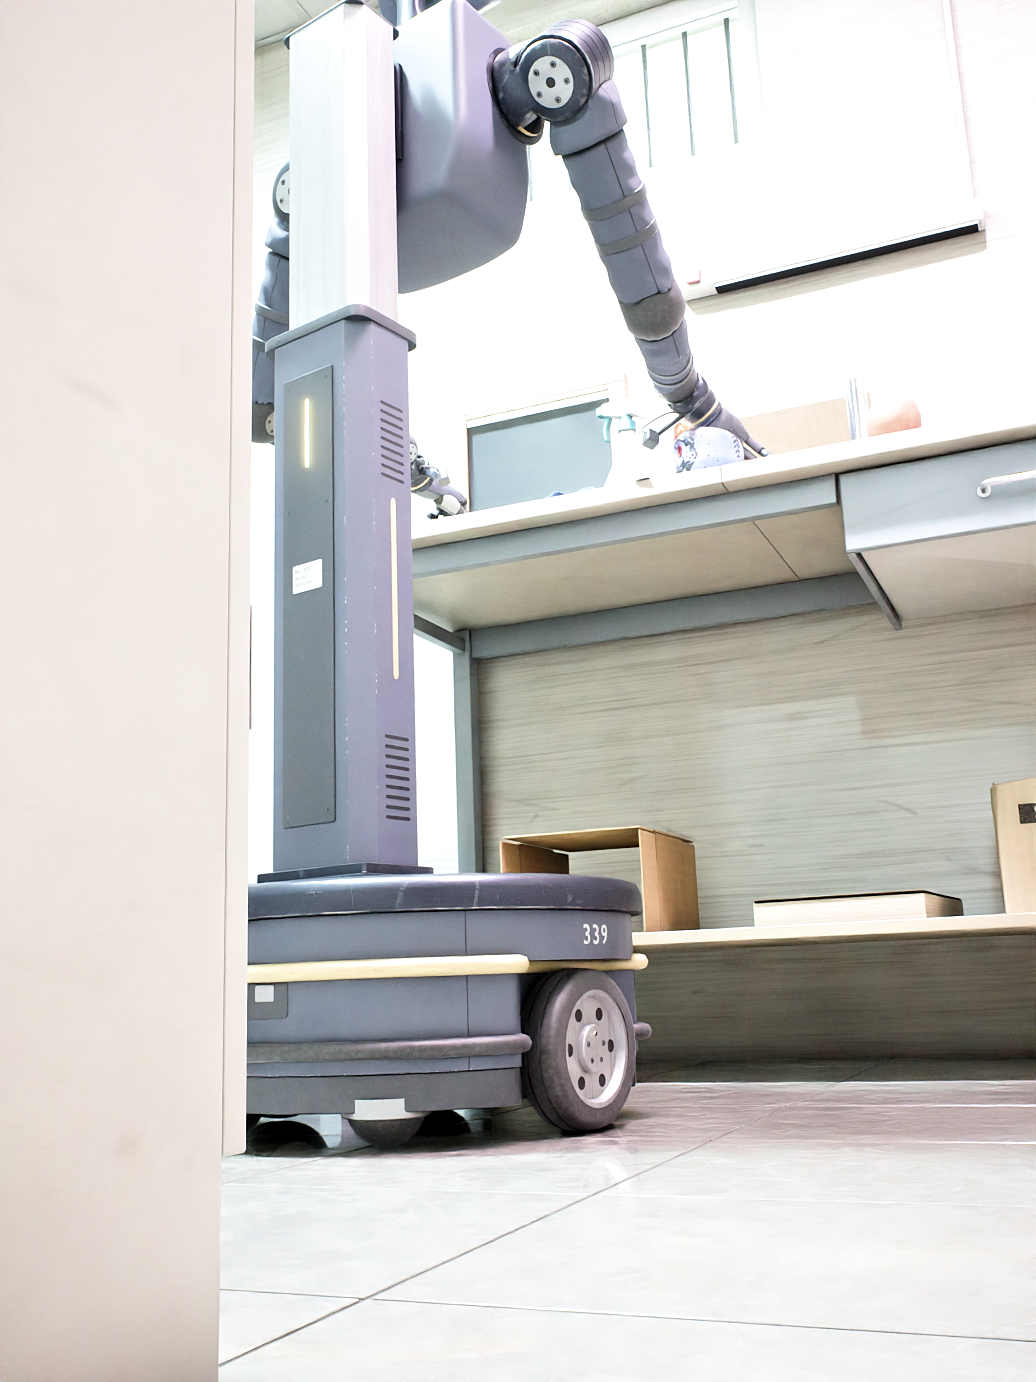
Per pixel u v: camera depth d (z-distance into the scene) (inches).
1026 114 100.07
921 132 103.16
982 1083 69.13
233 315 24.95
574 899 53.55
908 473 75.44
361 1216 35.89
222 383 24.18
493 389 114.49
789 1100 63.93
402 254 70.21
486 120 66.23
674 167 111.39
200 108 24.60
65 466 20.03
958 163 101.50
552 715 106.58
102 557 20.56
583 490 85.59
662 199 111.28
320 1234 33.47
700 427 83.33
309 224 63.54
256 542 121.67
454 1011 50.63
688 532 86.78
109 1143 19.18
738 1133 51.41
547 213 115.61
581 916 54.41
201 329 23.77
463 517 84.86
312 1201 38.77
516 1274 28.00
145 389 22.06
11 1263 17.26
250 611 24.40
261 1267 29.72
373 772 55.85
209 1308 20.78
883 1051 91.83
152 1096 20.14
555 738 106.10
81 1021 18.95
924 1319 23.17
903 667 96.13
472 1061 50.39
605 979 55.32
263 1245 32.30
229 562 23.88
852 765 96.30
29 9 20.52
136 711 20.87
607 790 103.52
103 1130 19.10
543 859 91.34
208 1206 21.05
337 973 50.33
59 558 19.67
